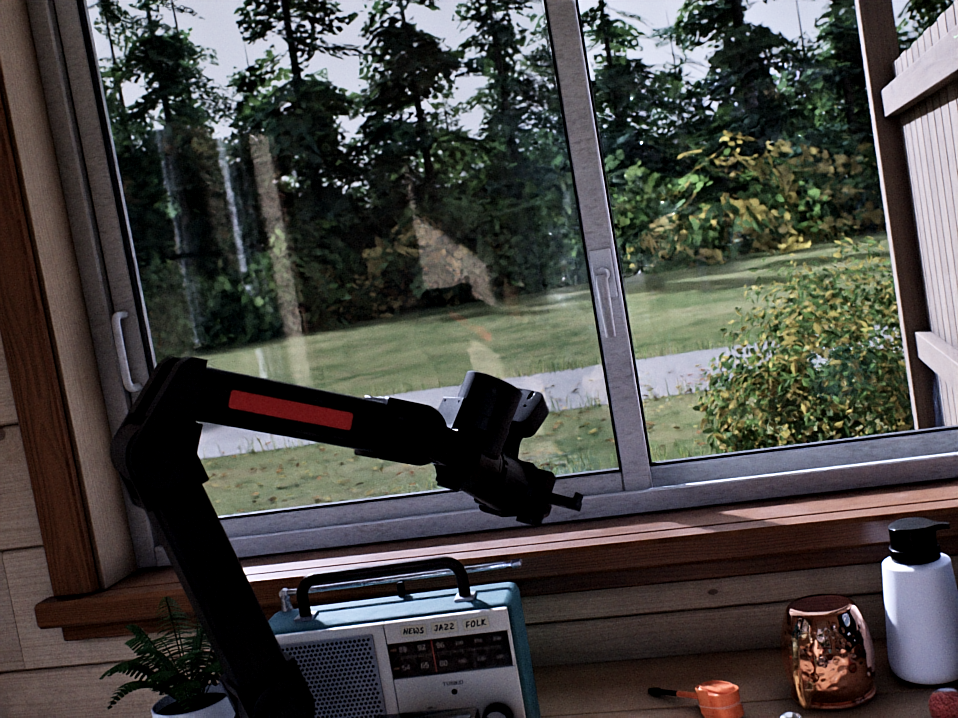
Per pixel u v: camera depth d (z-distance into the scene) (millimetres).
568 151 1434
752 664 1306
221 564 1048
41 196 1525
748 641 1354
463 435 1154
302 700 1082
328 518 1561
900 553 1173
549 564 1355
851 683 1148
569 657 1405
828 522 1281
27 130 1517
